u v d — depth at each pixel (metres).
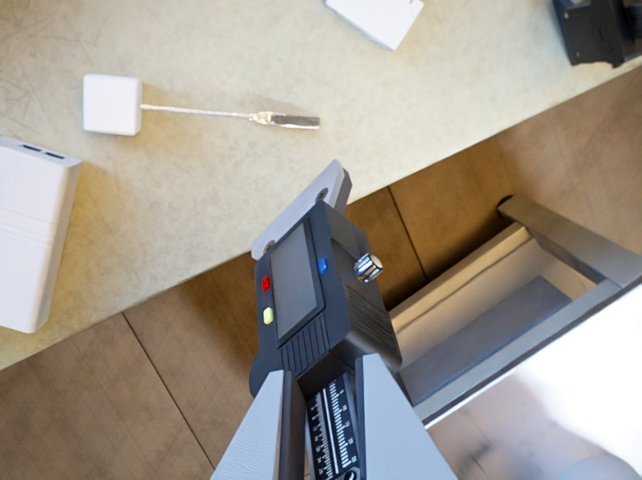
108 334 1.110
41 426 1.172
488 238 1.047
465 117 0.435
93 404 1.155
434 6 0.413
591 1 0.350
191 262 0.471
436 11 0.414
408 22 0.400
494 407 0.673
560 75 0.426
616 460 0.683
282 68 0.427
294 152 0.444
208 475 1.201
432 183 1.019
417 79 0.428
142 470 1.199
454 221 1.038
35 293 0.444
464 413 0.676
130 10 0.416
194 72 0.428
